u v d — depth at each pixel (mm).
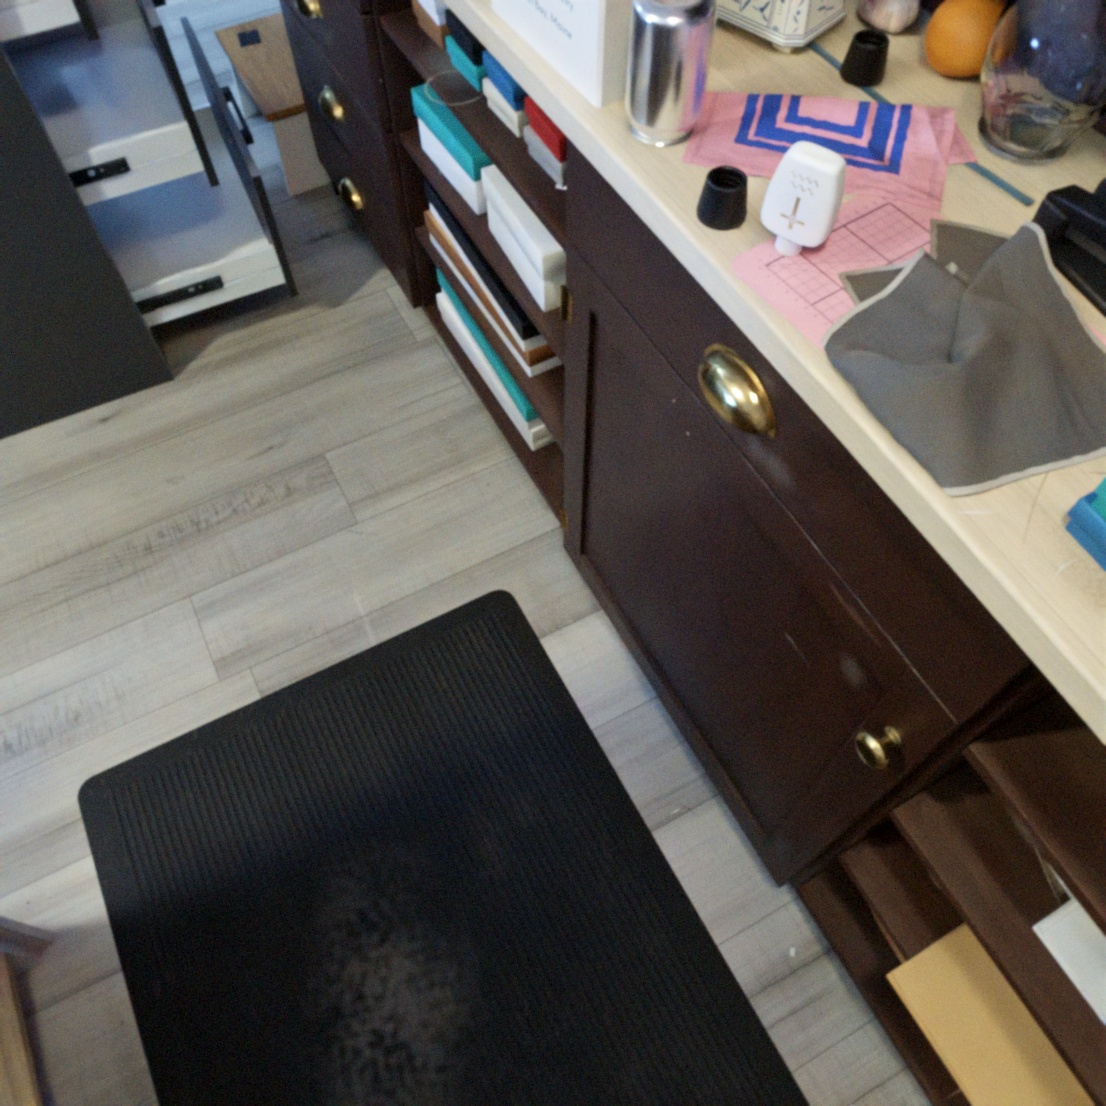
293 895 1292
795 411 689
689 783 1375
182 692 1466
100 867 1319
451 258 1509
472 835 1335
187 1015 1212
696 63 689
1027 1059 908
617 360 981
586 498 1287
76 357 1678
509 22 854
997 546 543
